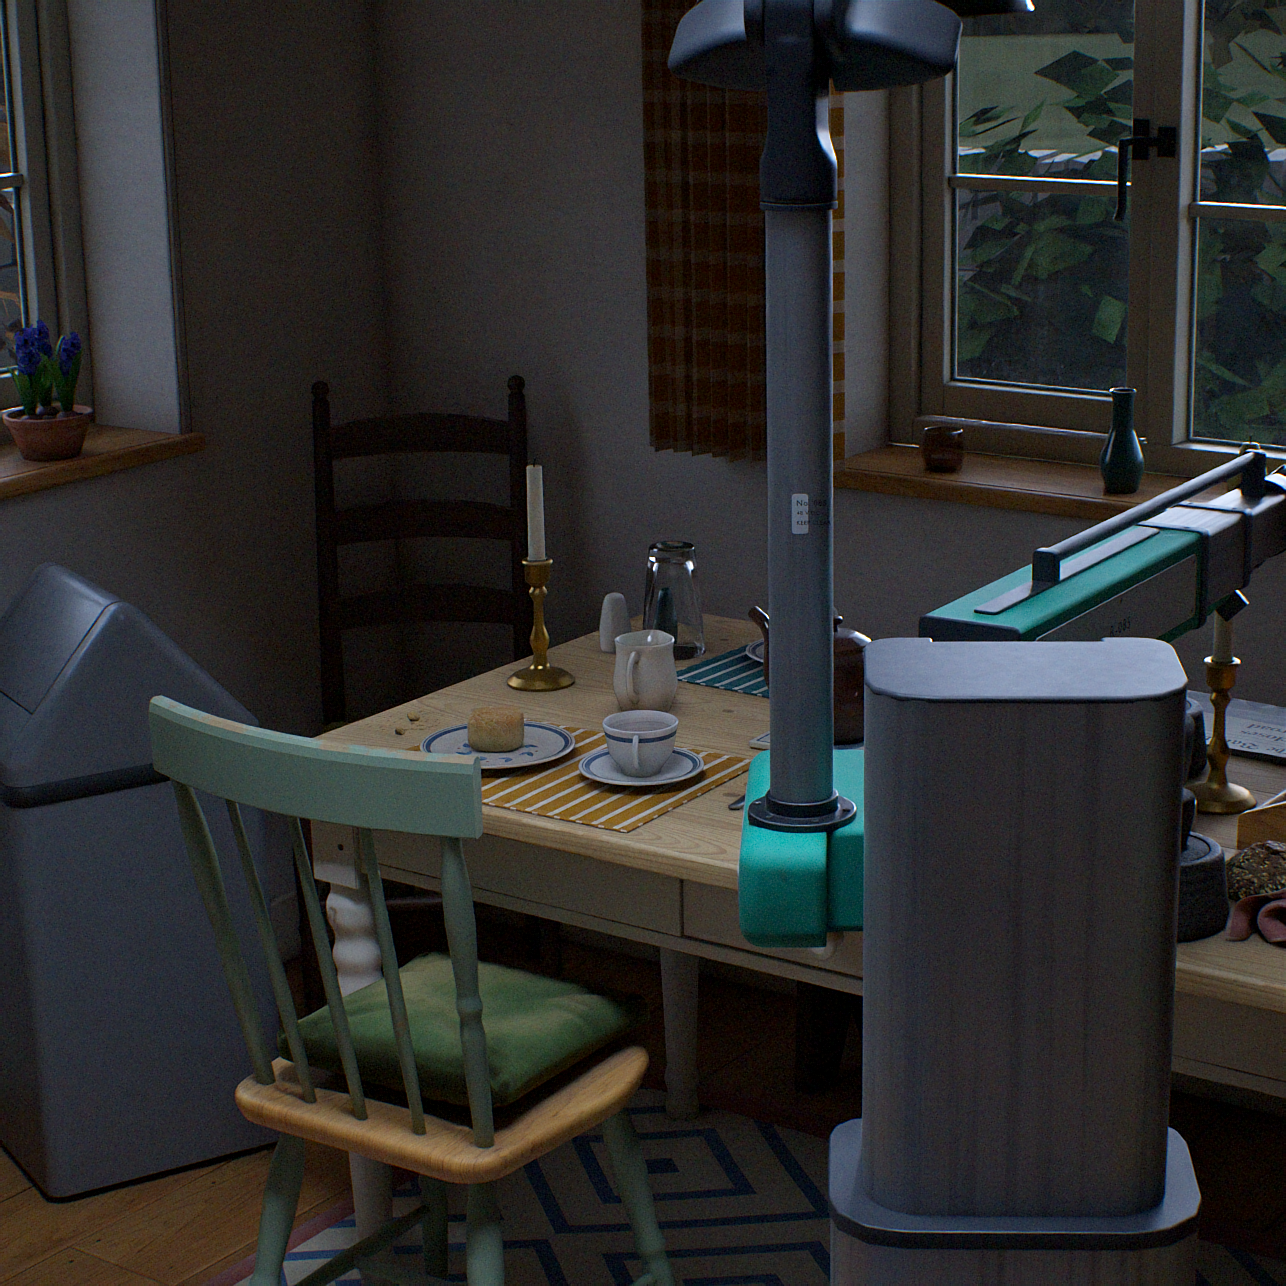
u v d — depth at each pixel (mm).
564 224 4308
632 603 4416
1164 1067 2036
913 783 1963
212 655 4350
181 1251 3586
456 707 3395
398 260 4529
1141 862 1969
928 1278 2049
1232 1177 3737
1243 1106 3951
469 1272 2905
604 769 3102
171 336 4180
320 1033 3005
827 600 2134
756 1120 3941
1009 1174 2045
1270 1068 2559
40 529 4000
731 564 4279
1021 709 1939
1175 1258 2047
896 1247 2043
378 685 4707
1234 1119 3917
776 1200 3692
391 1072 2947
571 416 4395
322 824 3224
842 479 4089
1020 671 1999
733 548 4269
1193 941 2584
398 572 4704
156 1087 3750
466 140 4381
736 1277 3483
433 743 3196
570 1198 3711
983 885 1979
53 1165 3698
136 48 4075
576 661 3591
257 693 4453
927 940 1995
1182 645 3846
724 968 4467
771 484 2112
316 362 4449
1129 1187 2045
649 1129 3918
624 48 4157
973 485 3965
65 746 3559
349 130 4428
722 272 4026
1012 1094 2025
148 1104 3750
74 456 4047
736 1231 3607
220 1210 3701
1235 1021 2569
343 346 4498
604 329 4313
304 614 4520
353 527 4376
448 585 4405
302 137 4338
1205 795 2957
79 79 4163
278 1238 3065
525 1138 2883
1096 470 4054
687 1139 3884
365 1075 2974
